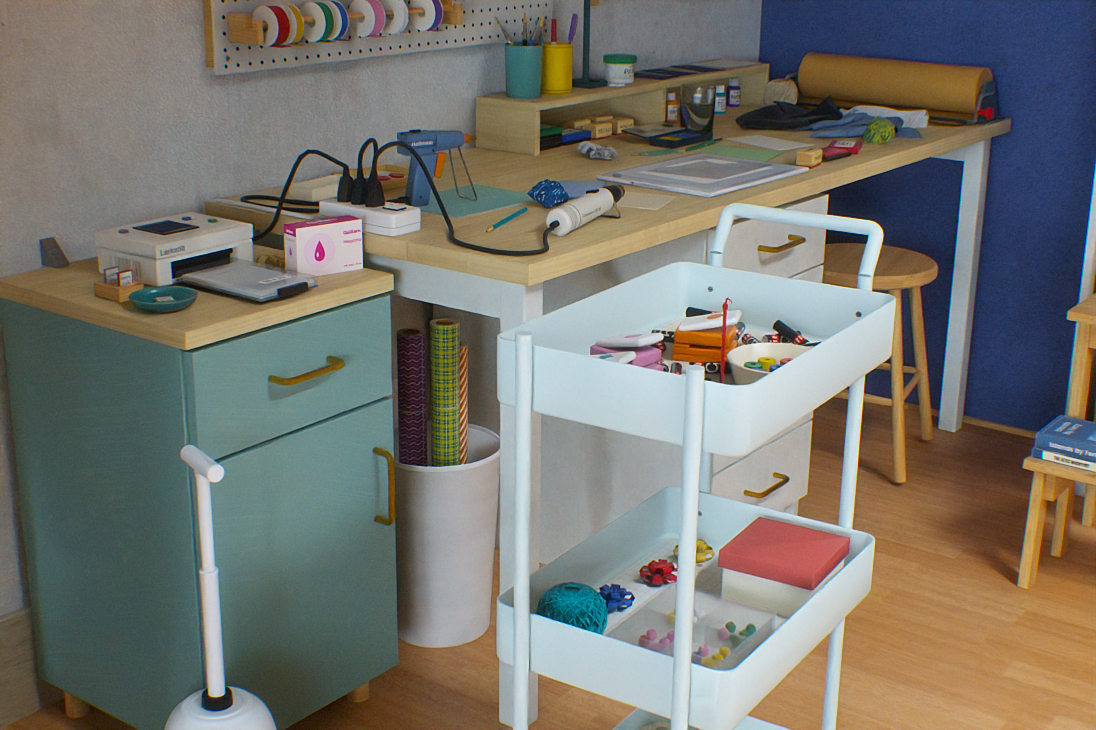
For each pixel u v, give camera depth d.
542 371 1.564
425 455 2.534
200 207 2.427
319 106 2.596
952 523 3.085
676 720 1.560
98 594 2.160
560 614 1.692
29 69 2.125
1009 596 2.768
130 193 2.309
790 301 1.851
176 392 1.934
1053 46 3.337
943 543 2.990
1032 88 3.388
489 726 2.319
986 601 2.748
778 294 1.858
